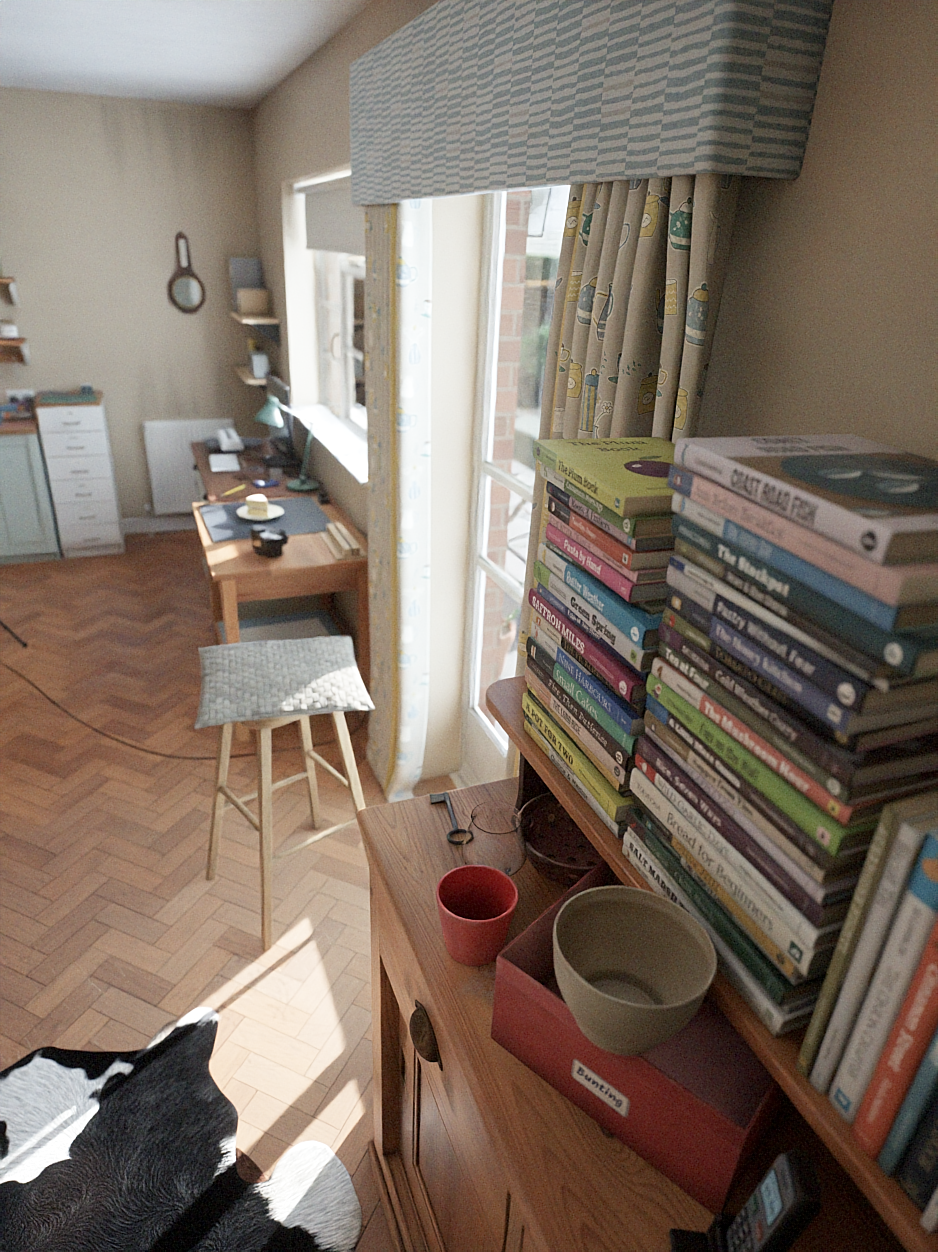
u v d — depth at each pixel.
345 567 2.984
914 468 0.718
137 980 2.151
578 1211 0.793
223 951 2.251
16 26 2.876
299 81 3.375
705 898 0.823
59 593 4.401
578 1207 0.797
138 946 2.254
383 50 1.939
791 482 0.652
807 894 0.684
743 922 0.770
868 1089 0.645
